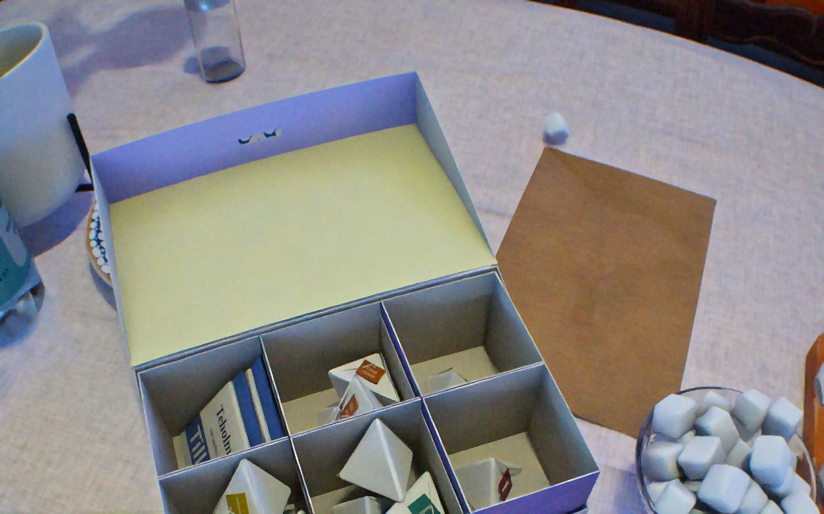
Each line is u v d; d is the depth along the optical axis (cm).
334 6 65.1
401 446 39.1
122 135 58.6
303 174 44.6
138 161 41.9
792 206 54.1
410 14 63.9
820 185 55.4
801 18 72.9
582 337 47.5
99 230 49.1
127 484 43.2
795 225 53.1
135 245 42.2
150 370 38.4
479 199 53.5
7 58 44.1
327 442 37.8
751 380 46.2
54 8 70.8
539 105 58.9
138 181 43.3
